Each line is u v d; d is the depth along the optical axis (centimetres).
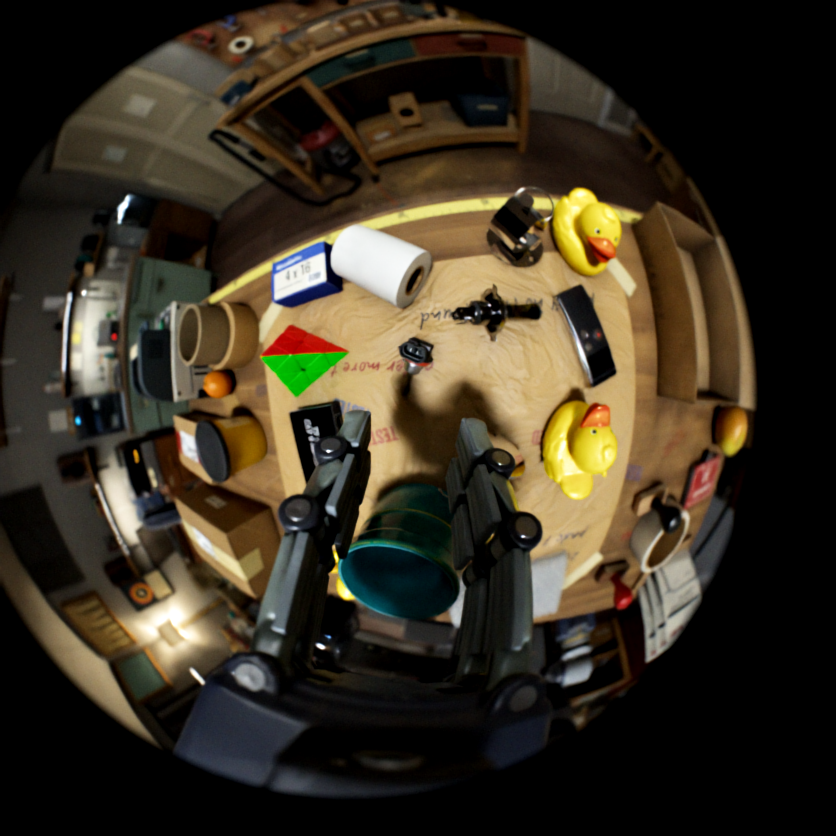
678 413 7.3
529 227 11.1
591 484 12.0
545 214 13.3
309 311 27.4
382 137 71.4
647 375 10.3
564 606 14.4
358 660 116.0
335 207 112.6
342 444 9.6
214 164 96.4
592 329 12.8
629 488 11.7
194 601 147.9
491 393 19.5
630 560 9.6
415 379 22.7
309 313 27.4
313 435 26.8
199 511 32.7
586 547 14.2
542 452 17.4
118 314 107.7
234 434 28.8
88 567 61.4
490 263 17.6
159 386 28.5
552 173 51.0
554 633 66.6
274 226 135.4
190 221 138.0
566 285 14.2
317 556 6.5
